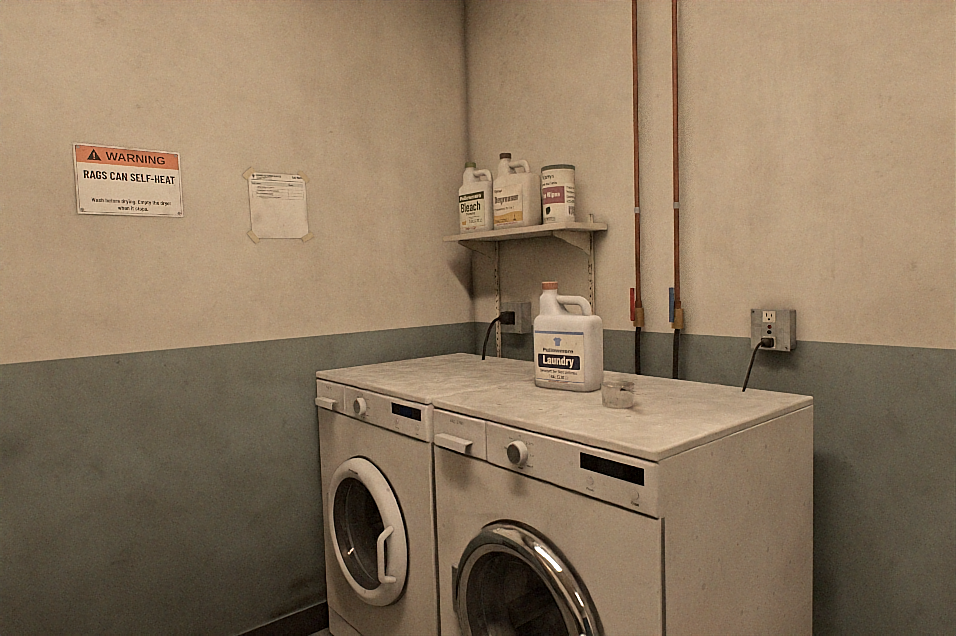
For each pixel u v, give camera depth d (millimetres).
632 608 1135
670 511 1101
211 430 1986
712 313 1799
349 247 2279
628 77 1970
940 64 1342
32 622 1699
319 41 2179
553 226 1968
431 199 2508
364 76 2297
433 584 1655
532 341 2394
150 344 1865
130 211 1817
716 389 1598
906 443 1439
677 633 1128
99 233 1771
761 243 1673
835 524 1573
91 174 1751
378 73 2334
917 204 1392
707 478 1178
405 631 1786
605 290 2100
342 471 1931
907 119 1396
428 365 2208
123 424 1826
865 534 1520
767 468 1336
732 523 1246
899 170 1414
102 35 1761
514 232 2112
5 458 1650
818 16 1525
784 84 1599
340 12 2227
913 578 1447
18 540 1673
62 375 1725
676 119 1799
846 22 1478
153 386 1874
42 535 1707
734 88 1703
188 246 1925
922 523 1425
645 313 1980
